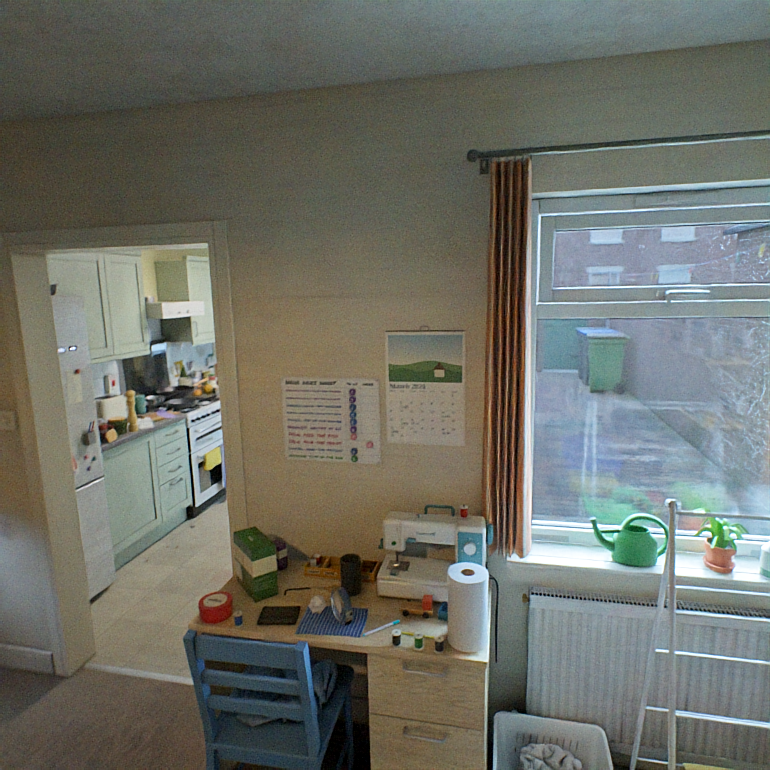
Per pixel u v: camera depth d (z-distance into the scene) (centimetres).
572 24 147.8
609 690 194.6
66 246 220.9
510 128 178.3
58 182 218.3
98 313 371.0
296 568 215.9
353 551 218.4
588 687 196.4
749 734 186.4
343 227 196.2
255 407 216.7
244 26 145.0
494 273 173.9
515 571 204.9
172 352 504.9
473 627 162.4
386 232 193.1
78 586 266.9
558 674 198.4
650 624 187.7
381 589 192.9
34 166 219.4
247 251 205.8
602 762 187.7
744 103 163.0
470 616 161.7
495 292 177.5
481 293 189.6
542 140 176.9
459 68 175.6
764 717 184.2
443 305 193.3
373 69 174.9
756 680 182.6
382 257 195.0
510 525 192.7
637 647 190.1
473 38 154.8
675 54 164.7
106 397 396.9
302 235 200.0
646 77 167.4
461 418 198.5
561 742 198.5
